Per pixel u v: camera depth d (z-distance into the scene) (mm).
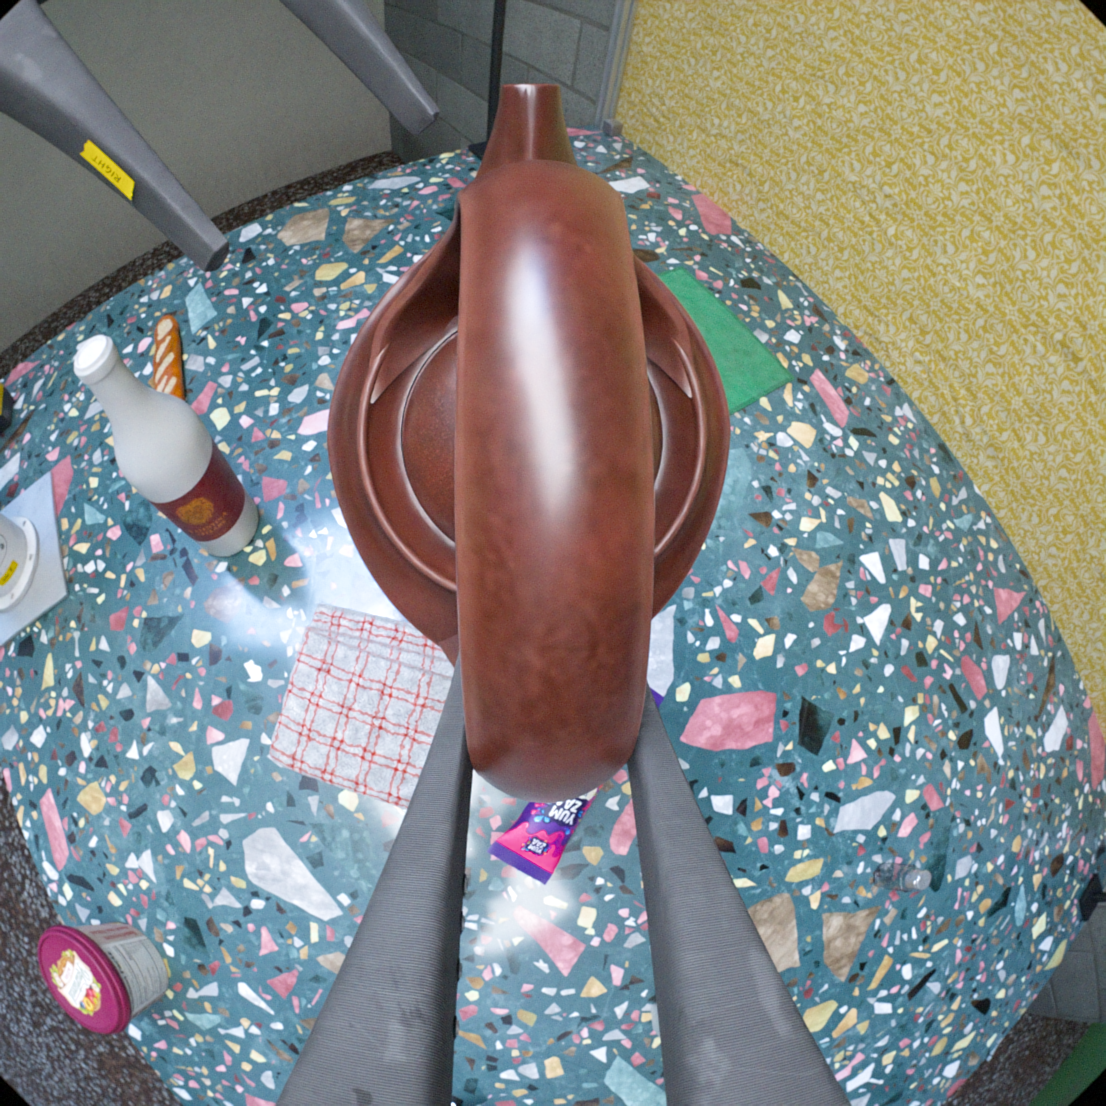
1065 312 408
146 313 637
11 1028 575
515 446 56
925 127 431
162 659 473
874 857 463
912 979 403
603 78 796
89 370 271
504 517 58
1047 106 262
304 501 552
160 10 866
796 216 704
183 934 370
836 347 719
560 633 61
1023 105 291
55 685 440
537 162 68
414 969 51
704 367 150
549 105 102
